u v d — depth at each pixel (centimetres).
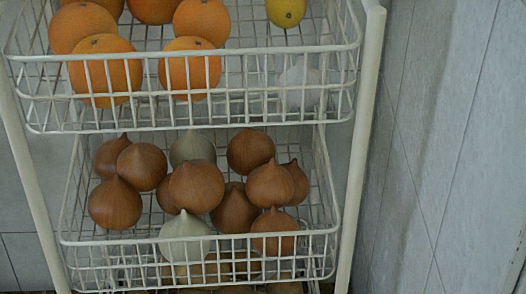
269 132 115.1
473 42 64.8
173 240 85.5
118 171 97.7
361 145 77.5
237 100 106.5
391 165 101.4
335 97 110.7
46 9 92.9
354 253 136.5
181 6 80.4
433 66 78.4
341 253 90.4
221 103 106.6
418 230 86.6
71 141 114.8
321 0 94.2
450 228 73.2
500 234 55.6
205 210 92.0
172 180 92.5
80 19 76.3
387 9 100.5
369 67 70.6
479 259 60.7
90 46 72.0
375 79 71.8
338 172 121.7
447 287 74.7
